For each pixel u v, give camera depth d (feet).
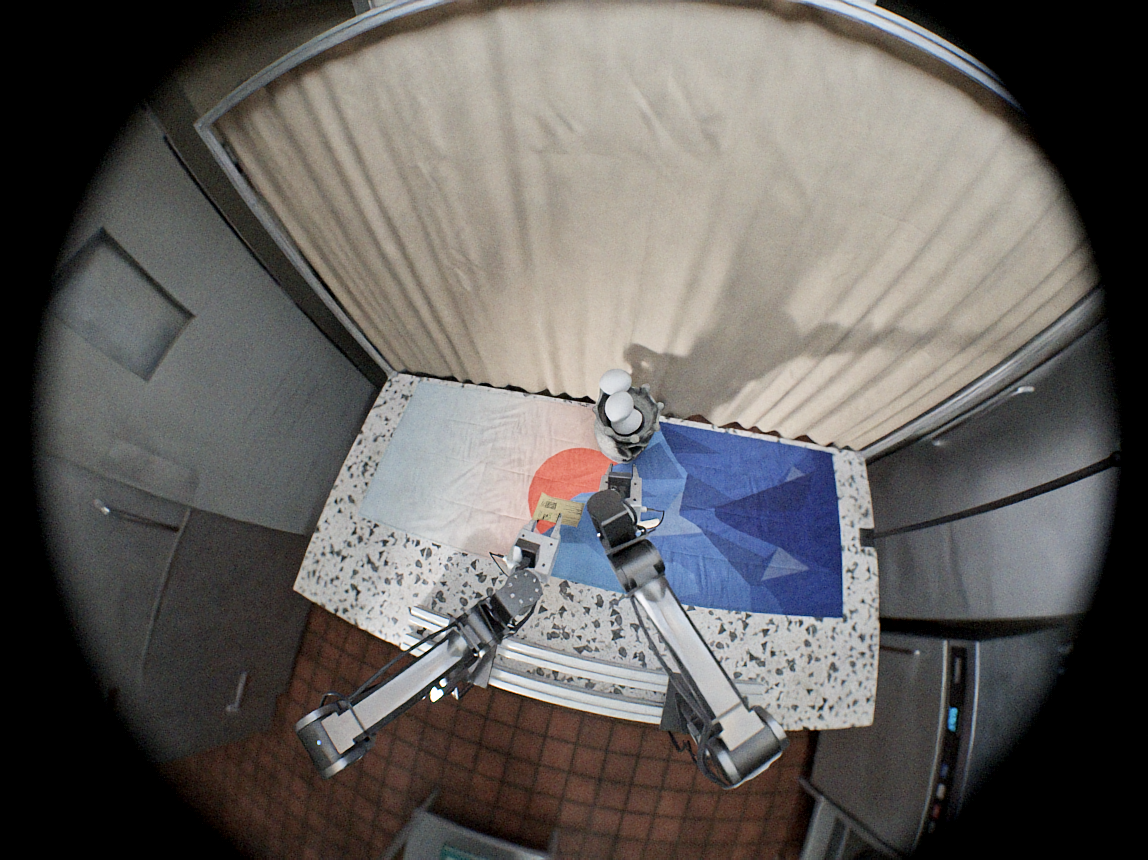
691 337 2.067
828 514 2.506
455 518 2.699
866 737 2.231
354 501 2.803
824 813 2.169
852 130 0.763
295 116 1.012
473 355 2.951
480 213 1.572
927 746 1.459
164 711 1.576
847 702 1.719
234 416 2.911
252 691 3.041
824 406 2.309
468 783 3.265
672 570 2.409
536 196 1.440
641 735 3.597
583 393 3.200
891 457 3.364
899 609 2.602
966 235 0.829
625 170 1.217
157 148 1.147
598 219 1.490
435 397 3.339
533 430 3.084
